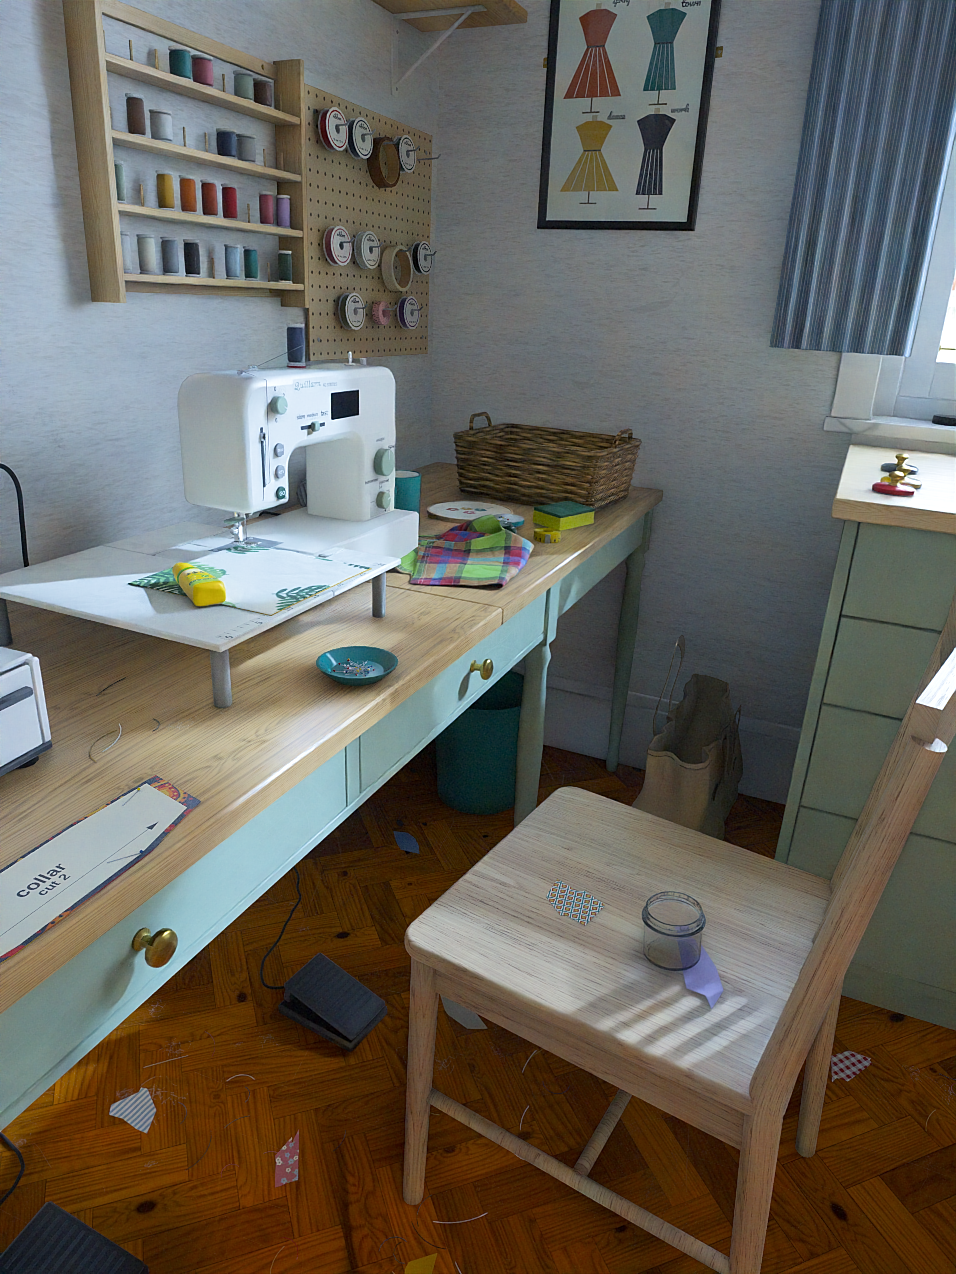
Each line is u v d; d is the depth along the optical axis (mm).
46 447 1177
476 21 1732
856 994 1509
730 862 1130
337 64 1586
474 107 1912
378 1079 1316
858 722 1324
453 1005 1463
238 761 746
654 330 1908
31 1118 1220
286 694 876
